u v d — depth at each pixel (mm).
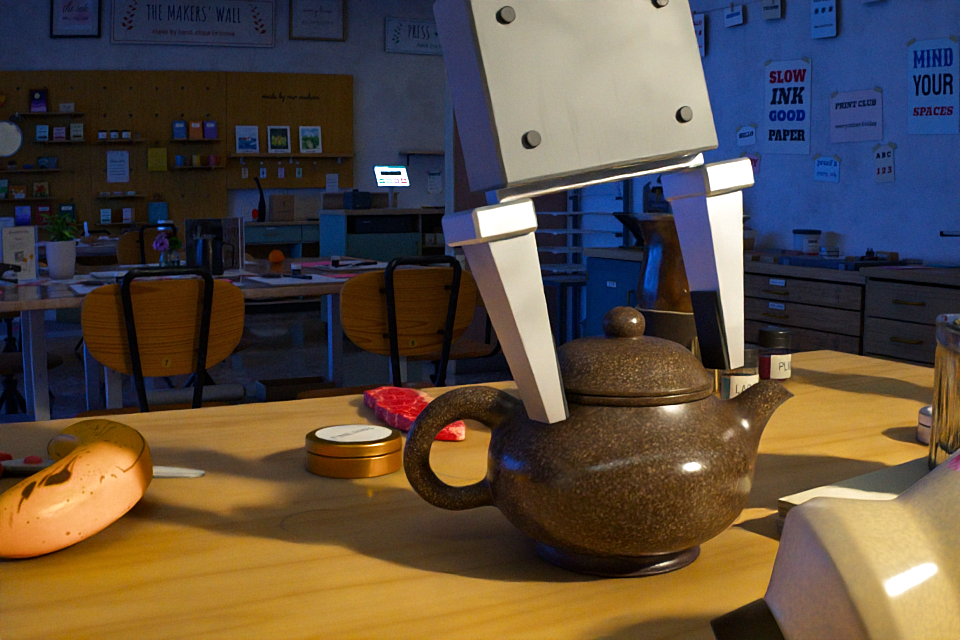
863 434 629
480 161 379
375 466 543
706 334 418
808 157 4446
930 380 815
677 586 385
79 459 429
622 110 382
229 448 604
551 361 380
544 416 383
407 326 2661
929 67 3793
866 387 789
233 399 3846
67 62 8499
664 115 389
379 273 2594
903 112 3940
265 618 355
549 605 369
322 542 439
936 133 3796
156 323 2326
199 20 8967
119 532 444
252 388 5571
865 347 3476
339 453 539
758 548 425
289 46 9396
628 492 370
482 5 360
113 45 8664
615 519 372
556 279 5726
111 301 2279
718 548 427
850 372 859
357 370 6165
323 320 7814
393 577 398
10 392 3700
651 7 386
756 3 4653
